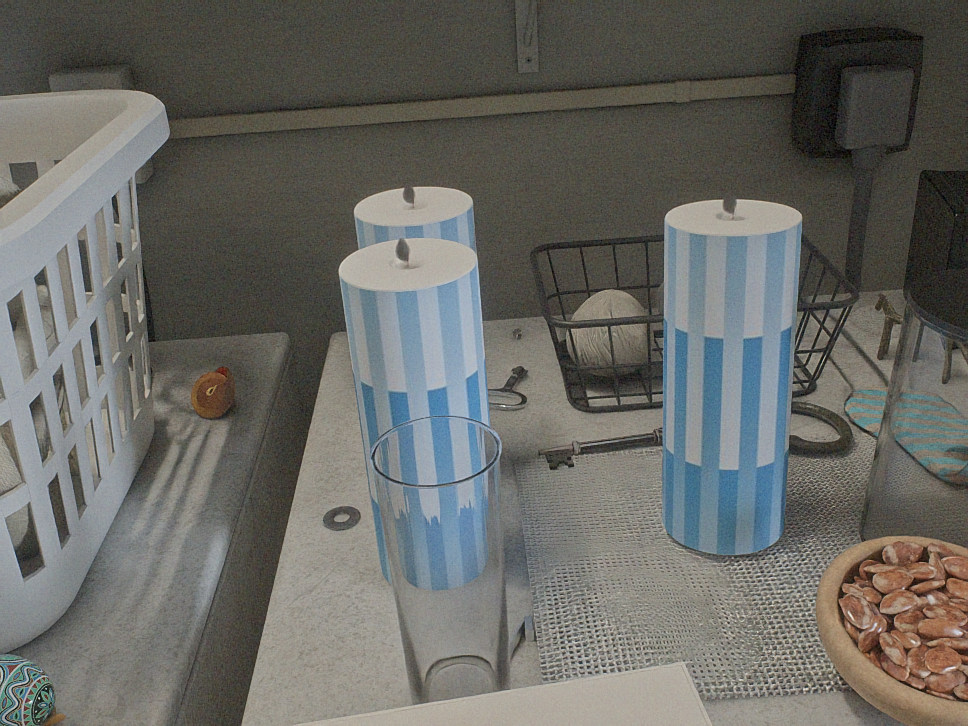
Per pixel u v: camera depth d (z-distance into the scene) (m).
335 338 0.921
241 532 0.705
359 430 0.768
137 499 0.702
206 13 0.970
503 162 1.054
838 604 0.498
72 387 0.575
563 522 0.642
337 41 0.988
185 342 0.934
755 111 1.041
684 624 0.543
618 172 1.065
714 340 0.542
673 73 1.019
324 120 1.014
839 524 0.623
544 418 0.766
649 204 1.084
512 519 0.652
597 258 1.111
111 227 0.635
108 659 0.559
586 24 0.992
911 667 0.454
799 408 0.744
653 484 0.678
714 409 0.558
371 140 1.037
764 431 0.563
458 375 0.526
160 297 1.109
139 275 0.709
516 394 0.793
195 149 1.033
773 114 1.043
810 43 0.979
